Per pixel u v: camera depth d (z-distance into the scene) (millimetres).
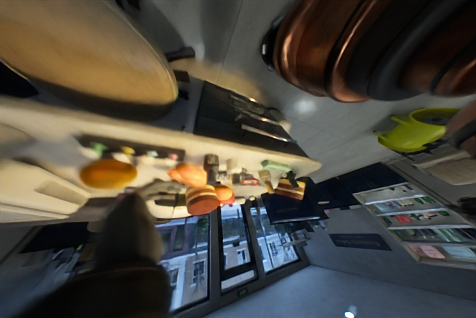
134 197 105
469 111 168
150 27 469
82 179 157
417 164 1600
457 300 1625
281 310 1907
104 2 201
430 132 972
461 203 241
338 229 3007
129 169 189
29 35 213
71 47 231
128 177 185
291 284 2583
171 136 173
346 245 2789
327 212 3081
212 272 2476
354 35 263
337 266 2885
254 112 545
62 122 130
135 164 223
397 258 2165
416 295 1808
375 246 2399
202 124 273
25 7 189
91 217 335
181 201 505
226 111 400
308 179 2625
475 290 1587
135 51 252
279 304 2045
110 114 369
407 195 2187
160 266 68
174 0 422
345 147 1640
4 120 120
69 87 289
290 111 943
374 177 2416
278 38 415
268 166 265
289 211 2447
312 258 3404
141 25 462
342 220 2972
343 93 393
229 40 532
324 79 365
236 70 640
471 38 177
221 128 297
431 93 251
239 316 1913
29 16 196
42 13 196
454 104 1133
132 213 90
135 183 300
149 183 139
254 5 455
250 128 276
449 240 1705
